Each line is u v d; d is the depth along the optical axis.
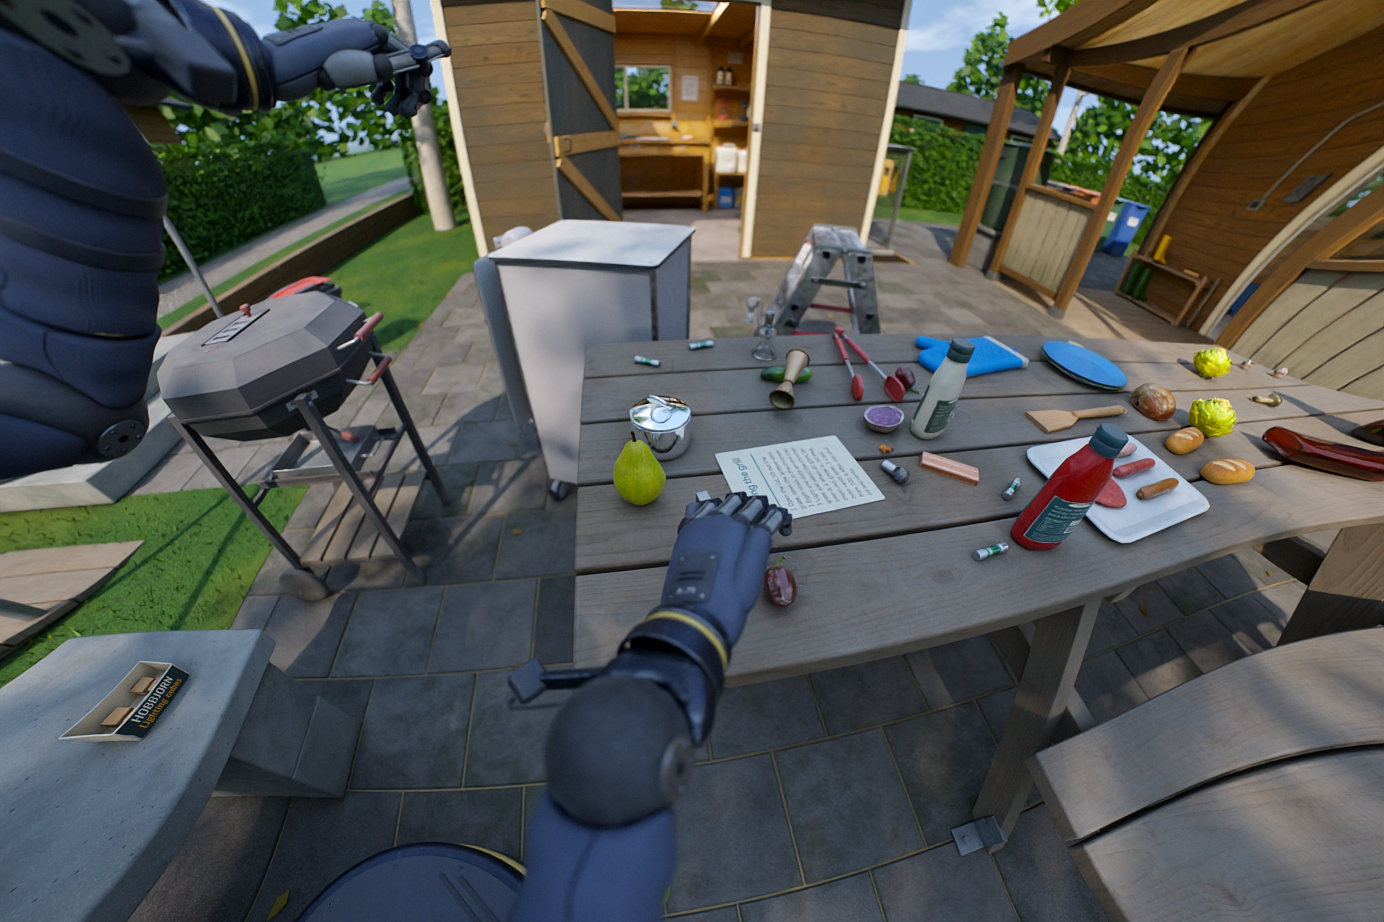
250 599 1.203
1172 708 0.606
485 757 0.947
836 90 3.057
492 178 3.156
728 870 0.796
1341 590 0.866
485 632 1.194
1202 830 0.477
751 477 0.619
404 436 1.863
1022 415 0.771
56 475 1.386
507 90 2.762
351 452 1.166
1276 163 2.885
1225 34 1.891
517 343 1.191
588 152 2.713
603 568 0.506
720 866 0.802
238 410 0.755
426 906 0.545
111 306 0.255
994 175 3.783
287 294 1.984
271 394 0.785
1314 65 2.761
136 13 0.171
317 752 0.791
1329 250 1.660
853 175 3.540
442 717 1.009
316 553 1.178
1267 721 0.580
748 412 0.758
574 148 2.494
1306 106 2.776
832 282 1.625
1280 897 0.437
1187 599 1.252
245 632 0.677
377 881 0.561
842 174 3.525
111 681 0.579
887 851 0.810
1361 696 0.617
